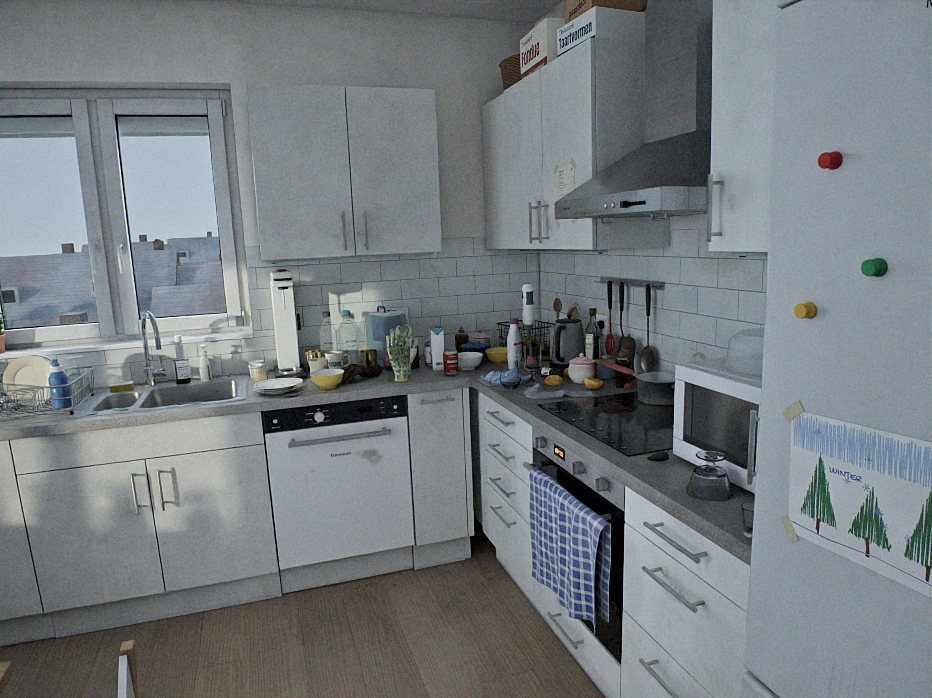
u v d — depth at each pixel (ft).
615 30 7.093
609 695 6.475
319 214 8.655
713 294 6.838
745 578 4.069
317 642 7.682
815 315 3.025
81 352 8.921
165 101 9.029
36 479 7.300
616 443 5.757
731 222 5.005
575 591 5.958
